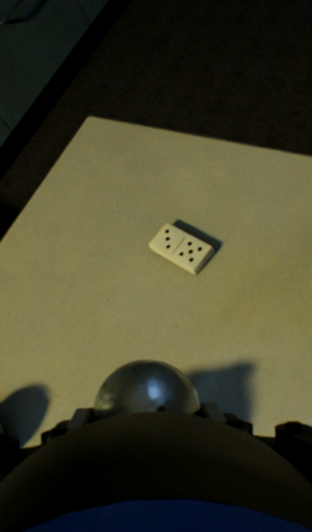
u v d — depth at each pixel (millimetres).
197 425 95
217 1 1795
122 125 524
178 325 394
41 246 486
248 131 1467
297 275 378
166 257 422
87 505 62
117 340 407
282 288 377
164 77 1709
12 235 507
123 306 420
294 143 1388
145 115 1656
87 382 399
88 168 512
